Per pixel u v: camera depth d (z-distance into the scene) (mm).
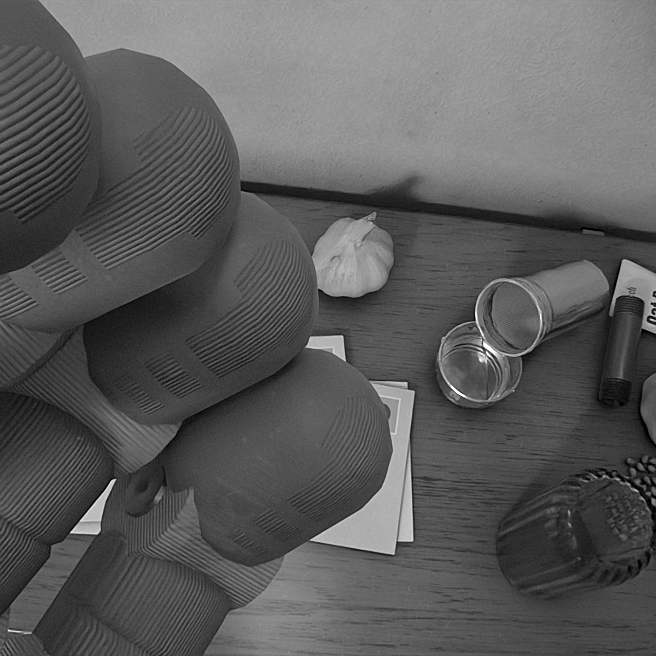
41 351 58
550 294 481
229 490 72
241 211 67
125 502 78
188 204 51
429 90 488
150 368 66
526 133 519
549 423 525
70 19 449
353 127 528
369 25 441
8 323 56
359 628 460
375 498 487
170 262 54
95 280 53
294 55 468
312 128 532
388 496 488
